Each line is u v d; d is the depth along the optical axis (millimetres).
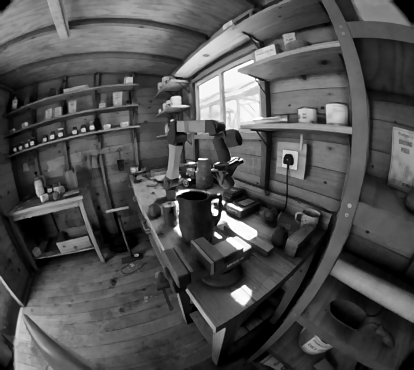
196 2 486
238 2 457
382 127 272
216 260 319
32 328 150
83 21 397
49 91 945
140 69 1452
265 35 493
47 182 1328
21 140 973
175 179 909
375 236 348
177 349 676
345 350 116
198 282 383
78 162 1518
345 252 444
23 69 455
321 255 604
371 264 323
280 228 489
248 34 511
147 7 486
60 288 954
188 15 619
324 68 353
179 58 1278
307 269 580
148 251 1732
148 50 1060
